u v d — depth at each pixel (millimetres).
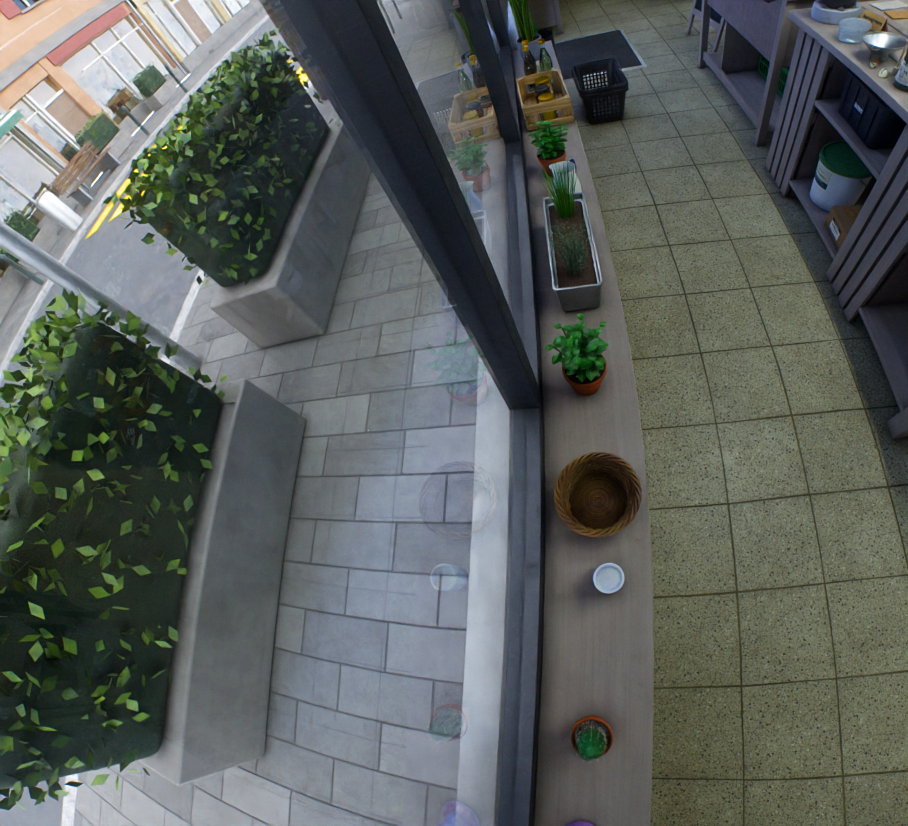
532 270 1288
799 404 1275
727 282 1562
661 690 1090
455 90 750
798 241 1509
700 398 1427
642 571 891
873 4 975
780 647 1011
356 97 383
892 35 825
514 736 742
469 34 1006
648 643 819
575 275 1169
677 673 1095
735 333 1468
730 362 1434
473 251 603
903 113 780
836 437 1182
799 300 1414
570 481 1012
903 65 754
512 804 693
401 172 477
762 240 1576
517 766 745
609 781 714
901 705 803
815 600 1023
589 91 2042
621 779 708
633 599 872
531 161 1610
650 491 1367
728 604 1125
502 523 755
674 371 1504
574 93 2500
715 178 1799
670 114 2106
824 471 1159
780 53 1347
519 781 729
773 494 1202
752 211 1651
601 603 894
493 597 661
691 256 1672
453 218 546
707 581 1179
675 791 941
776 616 1052
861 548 1023
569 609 914
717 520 1244
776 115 1728
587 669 841
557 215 1291
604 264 1271
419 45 555
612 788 706
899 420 1054
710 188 1785
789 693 945
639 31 2666
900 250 953
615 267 1784
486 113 1079
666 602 1201
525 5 1750
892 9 939
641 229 1822
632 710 768
